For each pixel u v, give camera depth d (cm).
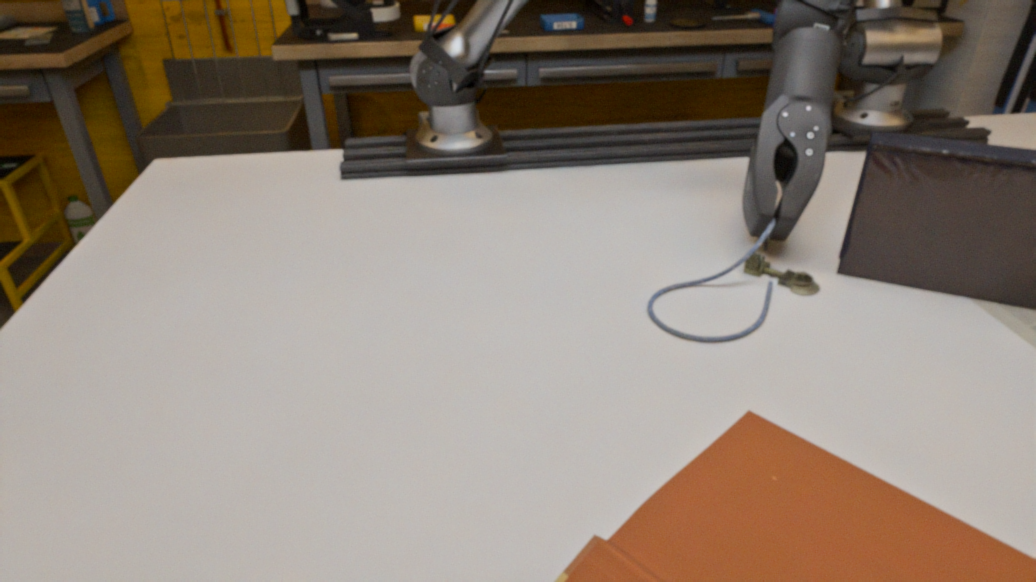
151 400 53.3
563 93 256.1
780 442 43.1
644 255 72.5
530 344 59.1
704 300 64.8
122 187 256.6
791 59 70.9
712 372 55.5
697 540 36.4
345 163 91.2
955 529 37.3
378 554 41.0
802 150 66.6
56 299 66.3
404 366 56.6
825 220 79.2
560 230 77.8
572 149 94.4
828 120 68.3
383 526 42.8
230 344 59.6
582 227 78.4
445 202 84.7
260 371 56.3
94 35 204.2
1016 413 50.9
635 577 34.6
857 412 51.2
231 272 70.4
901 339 59.1
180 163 97.3
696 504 38.5
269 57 236.6
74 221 249.3
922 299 64.5
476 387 54.2
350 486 45.6
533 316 62.8
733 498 39.0
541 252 73.3
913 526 37.5
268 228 79.1
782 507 38.5
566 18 193.3
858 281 67.4
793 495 39.3
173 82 237.5
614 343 59.1
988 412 51.1
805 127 67.2
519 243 75.2
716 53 194.5
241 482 46.0
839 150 97.9
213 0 227.4
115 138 247.1
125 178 255.0
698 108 264.8
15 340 60.5
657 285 67.2
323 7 224.3
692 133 100.0
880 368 55.7
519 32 185.7
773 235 70.3
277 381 55.1
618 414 51.3
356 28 178.6
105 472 46.9
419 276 69.3
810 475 40.7
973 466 46.5
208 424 50.9
